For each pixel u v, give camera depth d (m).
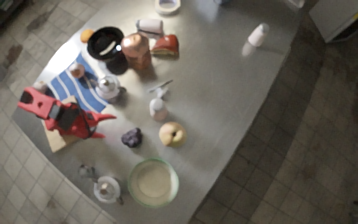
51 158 0.585
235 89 0.694
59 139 0.589
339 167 1.475
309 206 1.372
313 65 1.720
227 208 1.343
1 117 1.364
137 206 0.573
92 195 0.569
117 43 0.686
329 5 1.554
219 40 0.742
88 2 1.719
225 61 0.720
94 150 0.607
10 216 1.153
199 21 0.759
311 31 1.840
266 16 0.800
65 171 0.580
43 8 1.683
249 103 0.685
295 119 1.557
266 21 0.791
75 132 0.450
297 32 1.809
